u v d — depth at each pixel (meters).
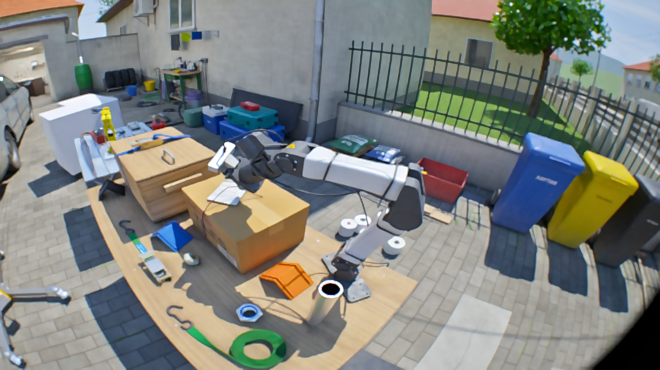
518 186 1.342
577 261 0.890
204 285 0.576
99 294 0.996
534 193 1.252
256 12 2.913
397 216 0.403
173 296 0.526
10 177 1.982
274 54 2.977
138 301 1.016
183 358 0.712
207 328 0.440
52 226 1.452
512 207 1.411
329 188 2.212
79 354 0.559
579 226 0.986
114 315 0.883
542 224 1.420
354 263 0.527
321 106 2.840
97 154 1.406
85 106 2.142
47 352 0.480
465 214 1.742
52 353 0.489
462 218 1.699
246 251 0.583
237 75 3.645
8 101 2.343
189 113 3.516
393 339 0.815
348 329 0.440
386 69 3.696
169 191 0.770
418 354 0.689
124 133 1.752
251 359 0.347
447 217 1.709
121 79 6.216
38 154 2.585
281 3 2.591
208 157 0.854
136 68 6.933
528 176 1.266
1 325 0.452
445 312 0.916
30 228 1.362
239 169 0.599
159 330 0.856
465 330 0.756
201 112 3.600
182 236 0.735
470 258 1.279
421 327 0.855
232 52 3.540
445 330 0.796
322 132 3.063
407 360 0.667
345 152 2.532
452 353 0.634
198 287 0.567
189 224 0.822
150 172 0.735
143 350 0.710
